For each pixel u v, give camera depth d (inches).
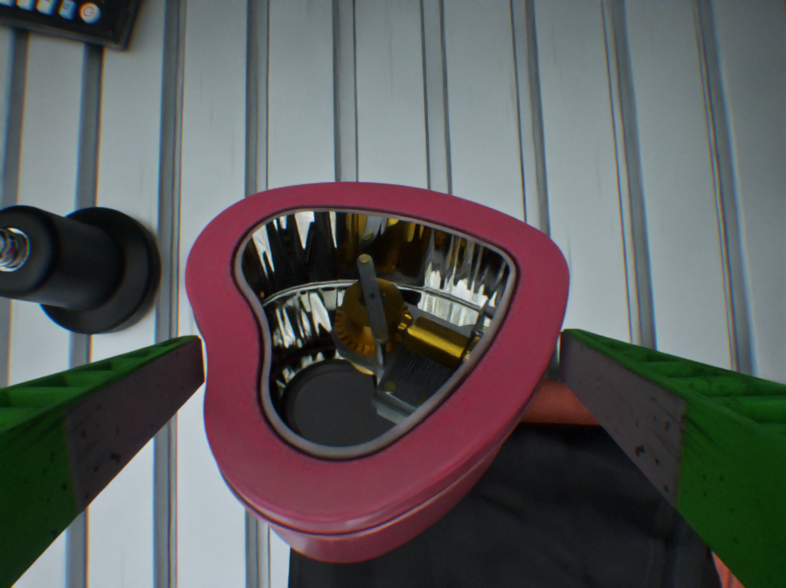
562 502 7.14
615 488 6.92
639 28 9.09
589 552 7.26
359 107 9.30
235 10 9.68
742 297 8.61
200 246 5.50
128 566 8.74
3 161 9.76
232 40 9.62
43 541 2.85
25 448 2.74
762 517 2.36
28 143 9.71
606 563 7.22
